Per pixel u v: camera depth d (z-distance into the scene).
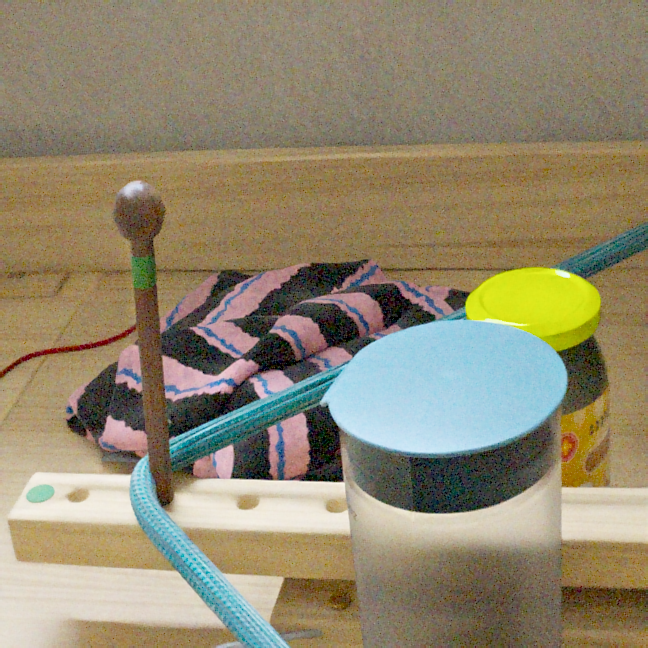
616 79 0.898
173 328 0.832
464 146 0.906
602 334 0.842
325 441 0.732
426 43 0.915
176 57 0.954
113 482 0.651
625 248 0.766
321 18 0.923
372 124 0.944
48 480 0.658
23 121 0.996
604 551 0.579
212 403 0.742
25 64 0.978
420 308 0.827
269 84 0.948
